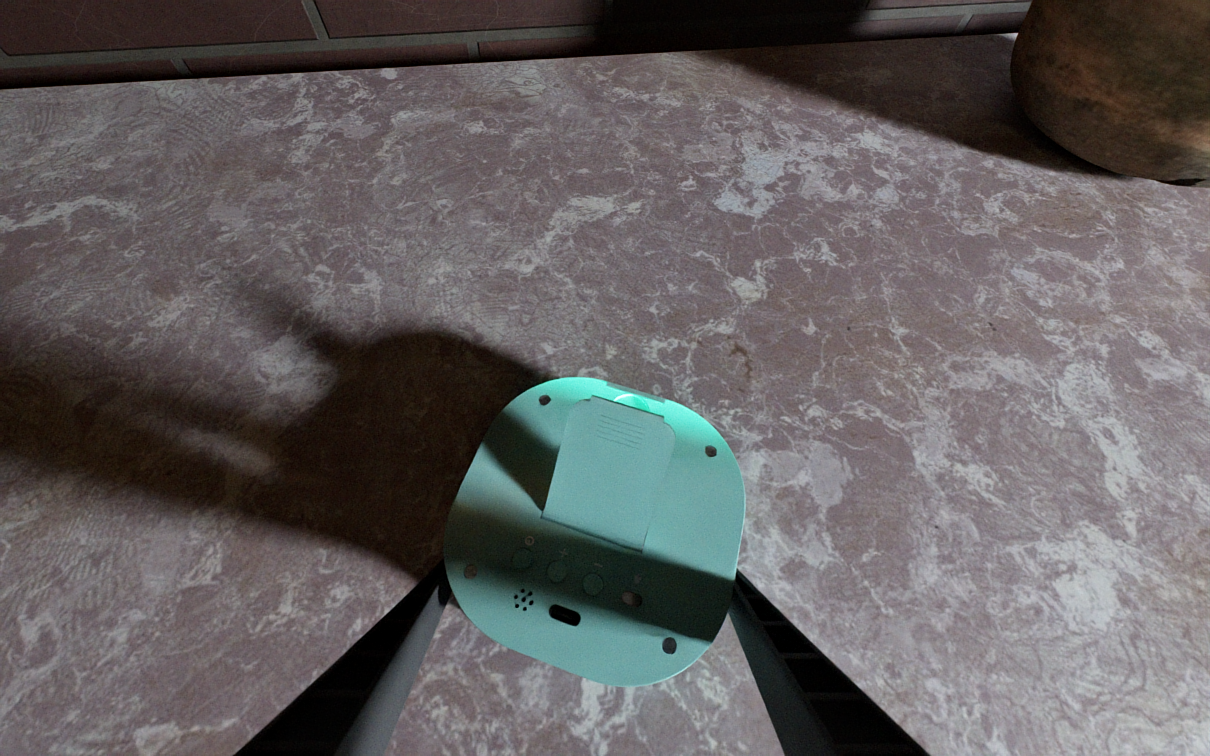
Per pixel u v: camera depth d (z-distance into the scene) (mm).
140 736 135
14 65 342
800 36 415
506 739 136
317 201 248
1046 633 154
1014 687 146
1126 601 159
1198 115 215
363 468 176
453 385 194
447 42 374
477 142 276
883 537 168
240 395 190
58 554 158
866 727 93
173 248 229
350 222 241
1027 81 268
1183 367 208
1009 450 186
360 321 210
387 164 264
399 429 184
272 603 153
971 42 351
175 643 146
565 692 142
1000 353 209
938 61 336
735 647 149
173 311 210
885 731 88
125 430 181
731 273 229
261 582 156
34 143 266
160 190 249
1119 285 231
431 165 265
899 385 200
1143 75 219
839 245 241
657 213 249
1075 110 248
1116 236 249
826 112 300
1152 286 232
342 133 278
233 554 160
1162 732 141
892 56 338
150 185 251
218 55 357
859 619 154
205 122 280
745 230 245
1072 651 151
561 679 144
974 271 234
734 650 149
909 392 198
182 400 188
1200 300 228
